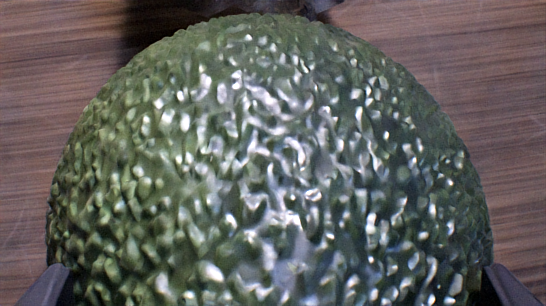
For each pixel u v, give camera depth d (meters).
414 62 0.251
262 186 0.125
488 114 0.249
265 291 0.117
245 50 0.144
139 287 0.125
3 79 0.251
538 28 0.251
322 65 0.142
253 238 0.121
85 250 0.135
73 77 0.251
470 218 0.138
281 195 0.125
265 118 0.133
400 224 0.126
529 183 0.248
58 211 0.147
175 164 0.130
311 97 0.135
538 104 0.249
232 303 0.117
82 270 0.138
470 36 0.251
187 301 0.119
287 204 0.124
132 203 0.131
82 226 0.137
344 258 0.119
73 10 0.252
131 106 0.143
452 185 0.138
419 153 0.137
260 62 0.141
